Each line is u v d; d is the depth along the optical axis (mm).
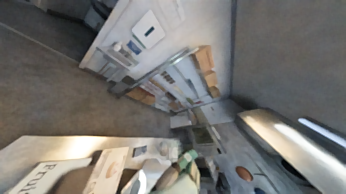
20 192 173
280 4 538
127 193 280
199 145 1559
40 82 832
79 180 61
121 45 1021
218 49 1156
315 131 852
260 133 1110
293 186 1107
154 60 1233
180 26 898
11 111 625
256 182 1281
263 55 843
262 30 716
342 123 629
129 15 794
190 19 852
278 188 1154
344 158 728
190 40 1028
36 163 244
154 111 2247
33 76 816
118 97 1486
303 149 854
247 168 1422
